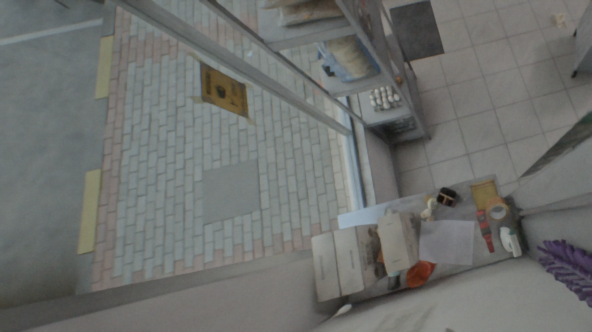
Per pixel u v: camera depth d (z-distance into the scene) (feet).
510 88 6.205
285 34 2.307
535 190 1.528
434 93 6.183
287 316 1.848
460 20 6.691
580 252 0.807
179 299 1.258
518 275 1.933
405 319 1.631
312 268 2.232
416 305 1.883
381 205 2.752
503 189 5.609
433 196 2.772
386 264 2.136
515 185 5.630
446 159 5.781
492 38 6.552
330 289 2.040
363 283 2.059
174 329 1.209
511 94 6.166
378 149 4.827
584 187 0.845
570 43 6.505
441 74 6.308
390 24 4.470
